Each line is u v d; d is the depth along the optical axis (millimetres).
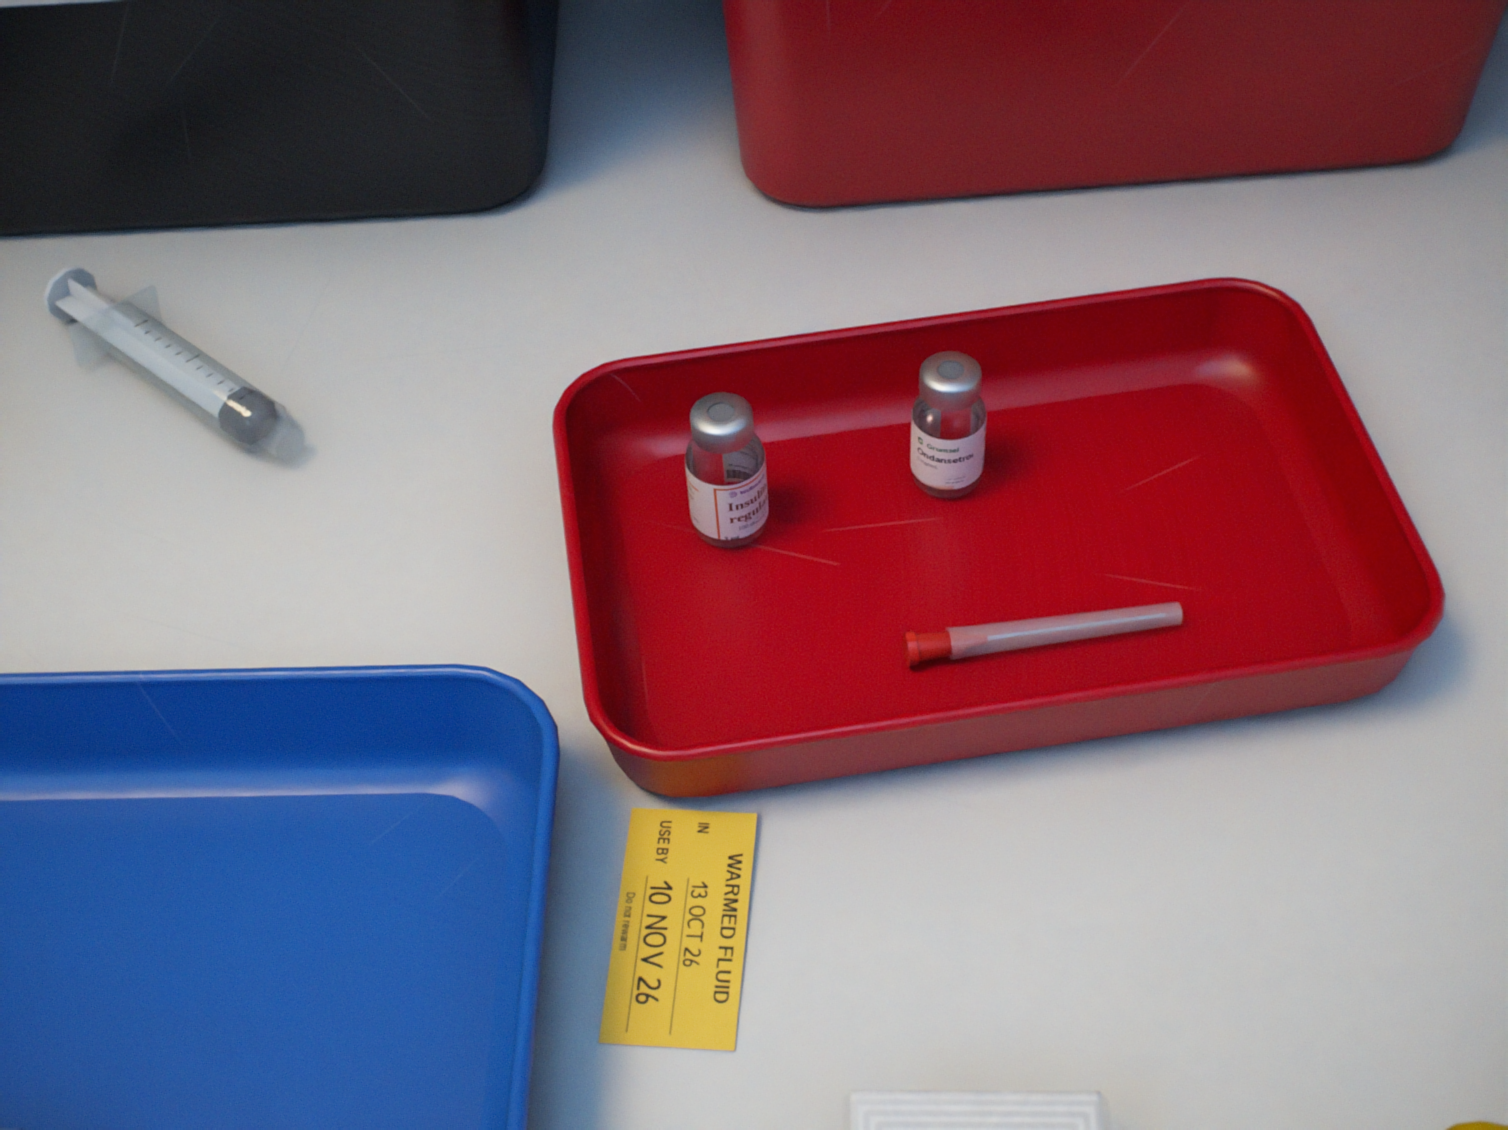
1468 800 387
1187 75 485
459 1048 359
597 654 397
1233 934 370
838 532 438
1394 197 508
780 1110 352
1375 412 458
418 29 472
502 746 393
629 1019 364
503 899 380
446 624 430
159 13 467
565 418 435
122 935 379
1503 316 477
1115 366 463
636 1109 353
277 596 437
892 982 367
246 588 439
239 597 438
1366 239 498
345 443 468
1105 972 366
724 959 371
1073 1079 353
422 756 398
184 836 393
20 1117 355
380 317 497
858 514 441
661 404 454
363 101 488
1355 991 361
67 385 486
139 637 432
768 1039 361
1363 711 402
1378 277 488
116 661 427
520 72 493
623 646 418
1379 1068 351
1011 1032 359
